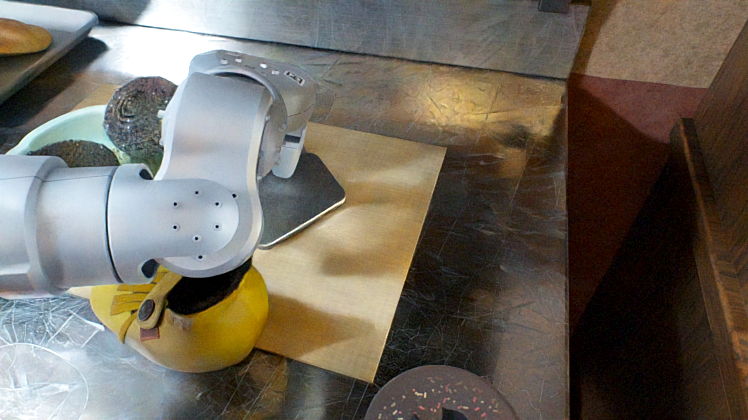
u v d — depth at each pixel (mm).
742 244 454
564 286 404
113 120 475
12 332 385
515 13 562
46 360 369
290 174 439
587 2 540
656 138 646
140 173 268
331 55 648
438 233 444
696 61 567
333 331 376
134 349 373
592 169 704
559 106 566
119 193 231
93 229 227
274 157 265
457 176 492
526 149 518
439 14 585
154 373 361
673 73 583
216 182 242
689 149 574
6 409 345
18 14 714
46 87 608
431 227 449
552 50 581
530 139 528
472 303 395
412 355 366
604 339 783
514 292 401
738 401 393
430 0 576
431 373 278
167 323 320
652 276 641
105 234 228
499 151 516
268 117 255
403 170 494
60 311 397
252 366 363
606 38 575
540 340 373
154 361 342
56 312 396
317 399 346
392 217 452
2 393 353
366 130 543
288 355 364
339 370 355
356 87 598
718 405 446
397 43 625
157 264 274
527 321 384
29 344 378
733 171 493
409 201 465
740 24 530
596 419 755
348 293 399
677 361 535
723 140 524
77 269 232
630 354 667
